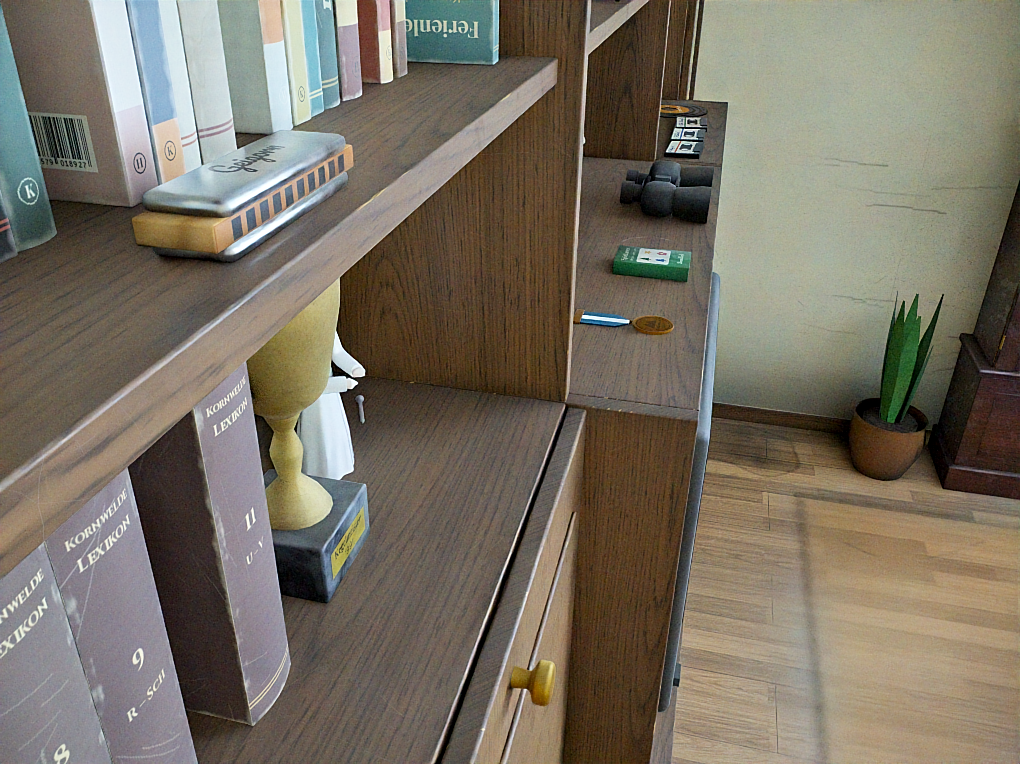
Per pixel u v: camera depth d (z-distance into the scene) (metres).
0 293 0.245
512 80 0.560
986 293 2.759
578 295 1.012
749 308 2.993
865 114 2.619
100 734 0.337
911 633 2.256
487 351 0.785
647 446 0.790
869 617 2.306
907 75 2.543
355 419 0.761
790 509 2.721
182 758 0.397
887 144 2.643
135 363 0.208
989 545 2.575
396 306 0.787
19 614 0.281
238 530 0.424
